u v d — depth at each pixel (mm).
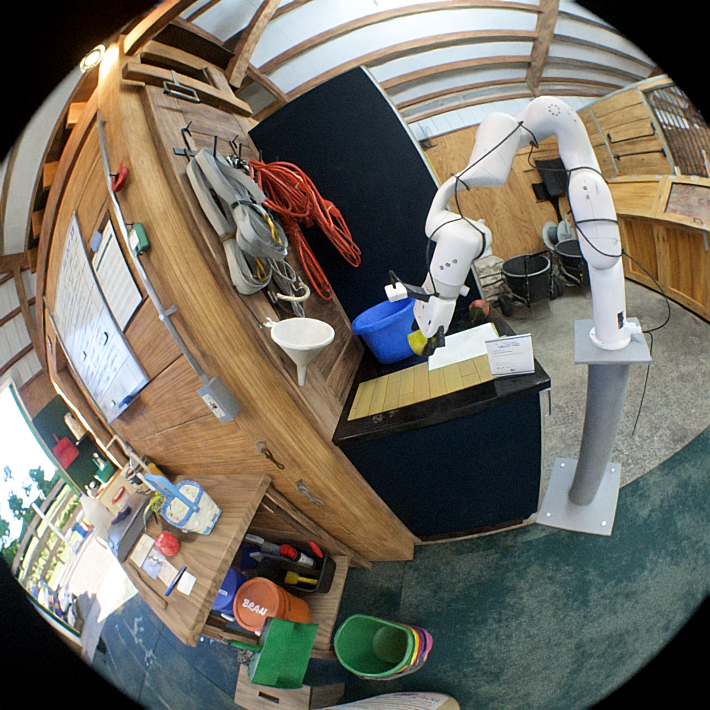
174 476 961
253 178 581
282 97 1681
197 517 514
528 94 1887
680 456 495
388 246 954
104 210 358
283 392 658
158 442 862
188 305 467
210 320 496
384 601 827
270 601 605
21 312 991
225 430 664
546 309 2296
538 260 2199
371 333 880
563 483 906
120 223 349
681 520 286
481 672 339
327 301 1003
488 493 759
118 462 1510
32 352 1210
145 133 304
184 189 422
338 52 1323
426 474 740
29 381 1069
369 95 627
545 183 2482
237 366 537
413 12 683
